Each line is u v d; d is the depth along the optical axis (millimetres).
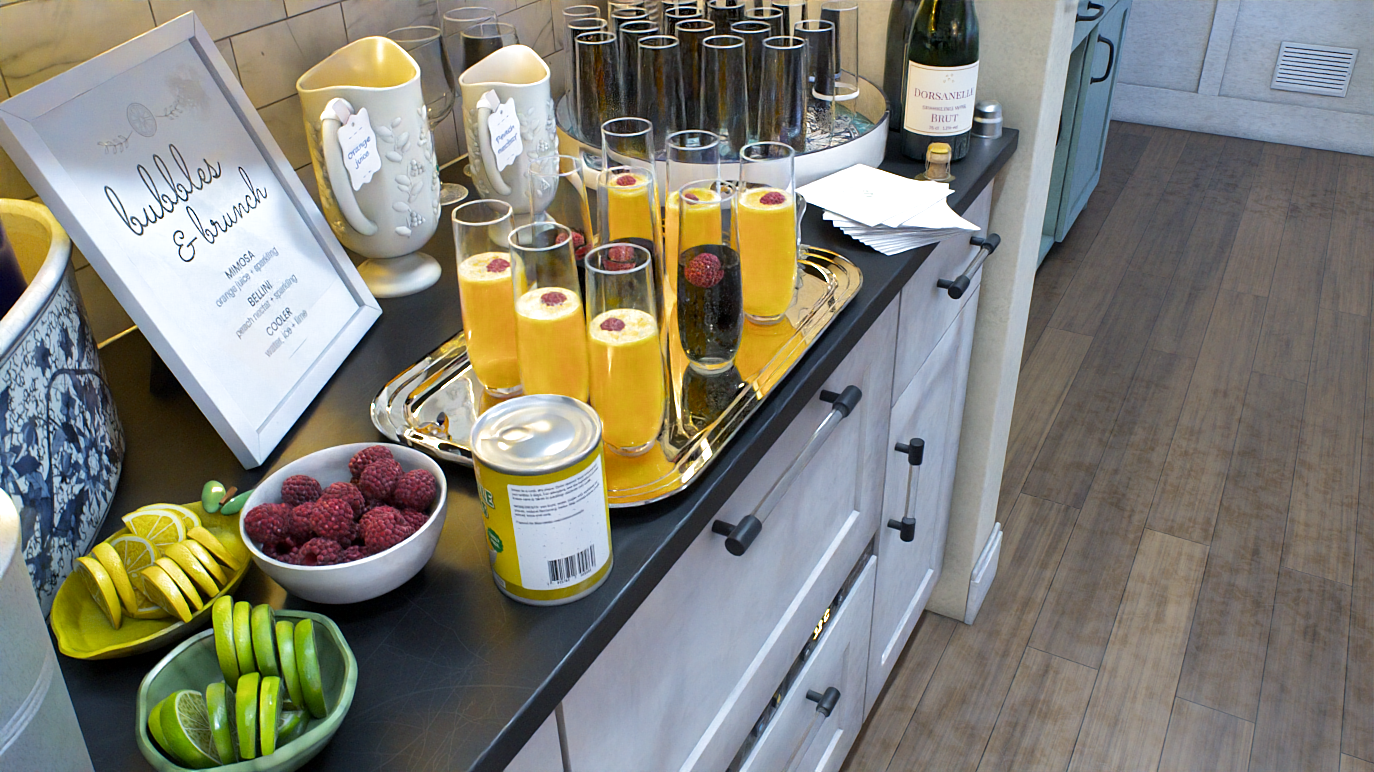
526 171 1149
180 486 850
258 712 610
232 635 630
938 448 1666
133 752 635
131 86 848
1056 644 1917
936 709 1804
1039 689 1833
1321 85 3761
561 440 696
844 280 1086
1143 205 3486
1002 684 1845
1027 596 2019
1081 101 2844
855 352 1145
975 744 1742
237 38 1086
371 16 1234
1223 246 3224
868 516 1365
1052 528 2178
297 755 591
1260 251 3190
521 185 1154
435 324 1057
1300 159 3783
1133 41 3999
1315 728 1748
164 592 678
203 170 899
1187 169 3729
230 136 941
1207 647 1901
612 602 731
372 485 738
